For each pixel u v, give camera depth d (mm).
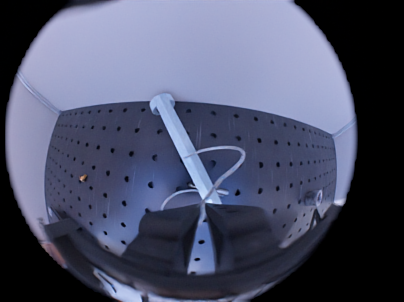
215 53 115
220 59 123
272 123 204
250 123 202
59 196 164
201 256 117
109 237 134
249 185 160
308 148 160
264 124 198
